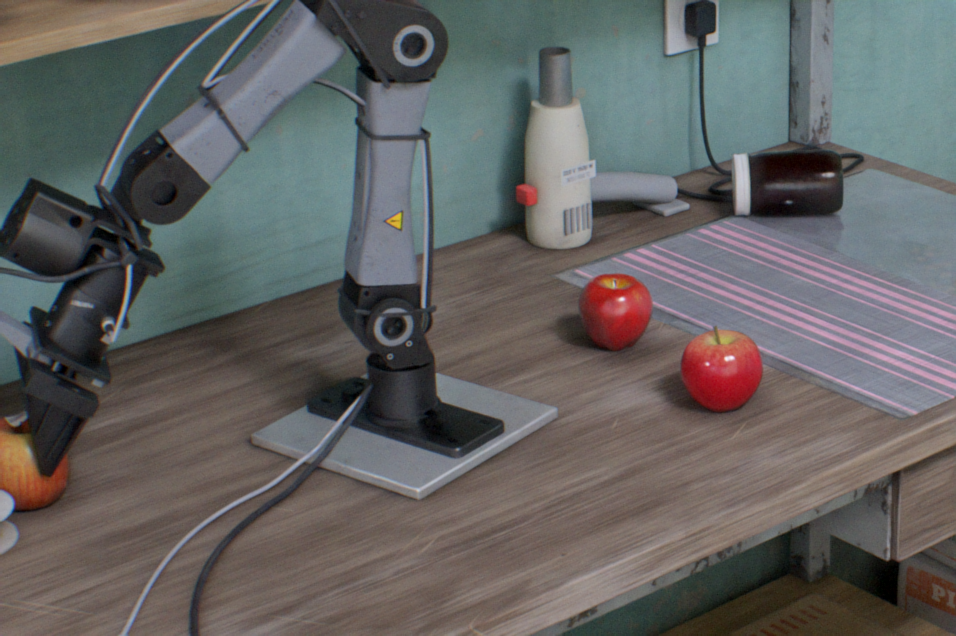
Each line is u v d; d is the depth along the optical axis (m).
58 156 2.215
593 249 2.615
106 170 1.972
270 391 2.238
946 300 2.496
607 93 2.738
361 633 1.819
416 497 2.035
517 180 2.673
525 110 2.652
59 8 1.982
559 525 2.002
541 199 2.588
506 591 1.892
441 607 1.863
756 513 2.059
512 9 2.595
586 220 2.617
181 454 2.103
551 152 2.565
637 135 2.794
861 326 2.424
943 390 2.280
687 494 2.064
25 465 1.956
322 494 2.040
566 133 2.565
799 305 2.473
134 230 1.942
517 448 2.139
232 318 2.404
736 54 2.878
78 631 1.799
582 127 2.582
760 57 2.911
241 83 1.953
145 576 1.888
